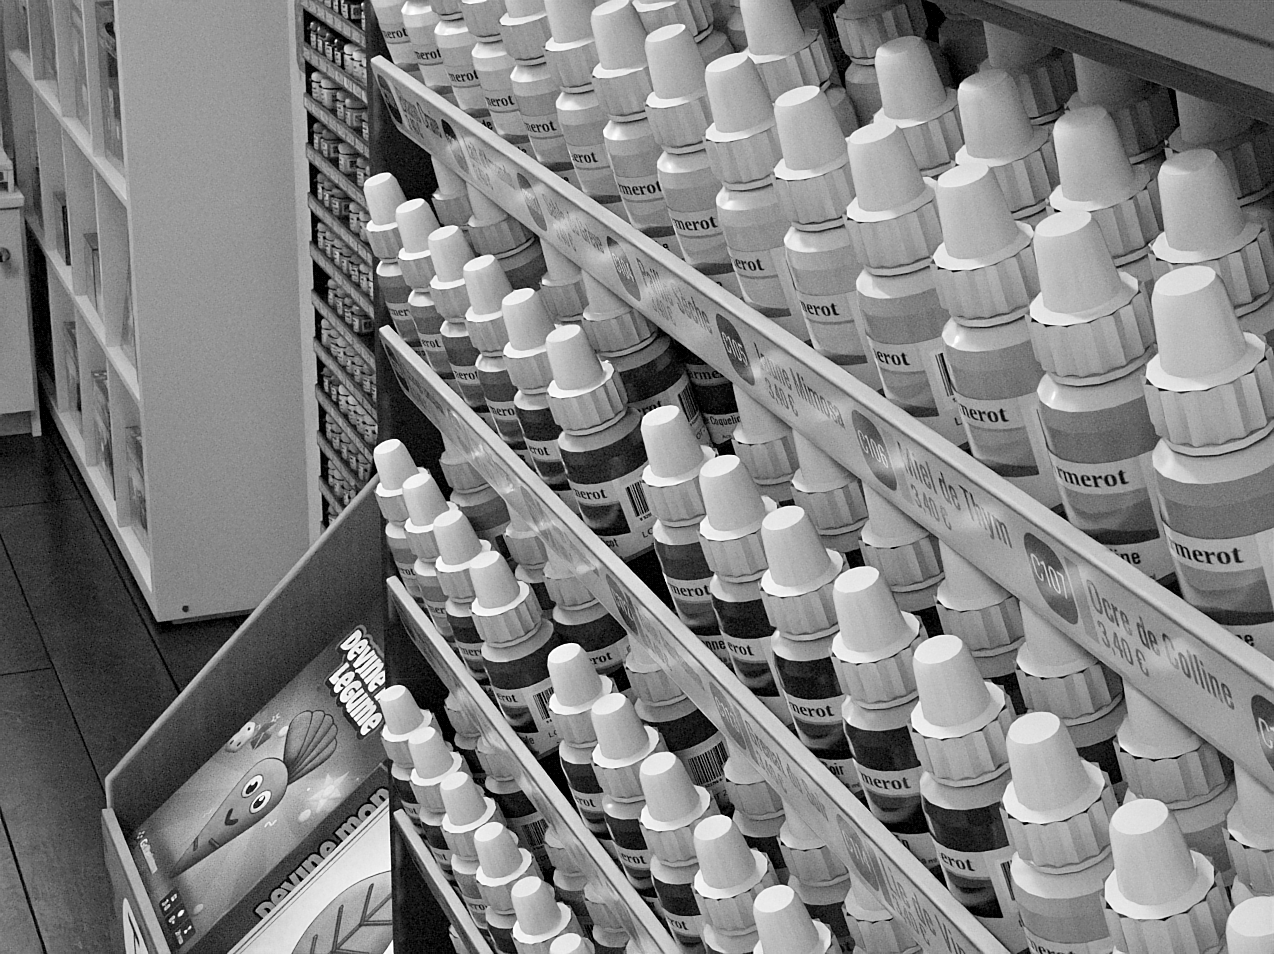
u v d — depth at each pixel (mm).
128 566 4745
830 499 587
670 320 627
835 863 621
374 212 836
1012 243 458
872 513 558
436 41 754
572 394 676
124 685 4259
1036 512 455
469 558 805
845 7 600
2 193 5241
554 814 752
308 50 3710
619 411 682
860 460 533
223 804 1251
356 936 1101
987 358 462
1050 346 428
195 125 4196
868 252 492
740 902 613
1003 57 532
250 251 4299
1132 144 499
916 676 489
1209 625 408
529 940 772
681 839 645
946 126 525
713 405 734
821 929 590
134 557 4638
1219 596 407
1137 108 497
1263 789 428
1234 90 419
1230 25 389
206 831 1244
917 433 495
